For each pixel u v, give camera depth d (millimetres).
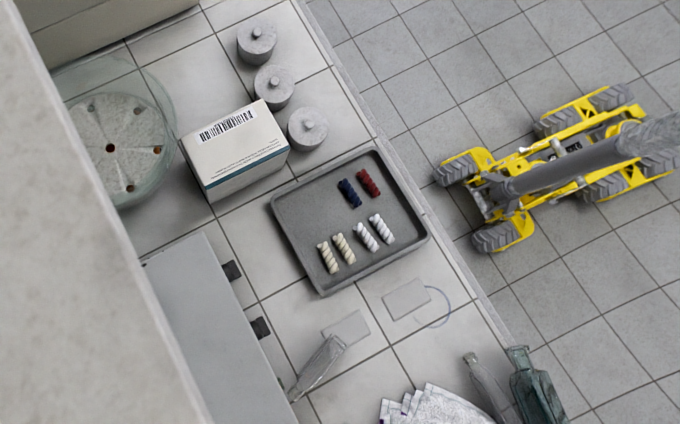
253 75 911
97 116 831
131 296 191
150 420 181
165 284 695
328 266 819
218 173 746
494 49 1912
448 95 1870
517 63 1900
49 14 760
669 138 999
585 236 1761
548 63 1901
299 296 825
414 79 1882
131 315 189
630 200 1790
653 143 1030
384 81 1879
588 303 1712
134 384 184
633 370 1670
